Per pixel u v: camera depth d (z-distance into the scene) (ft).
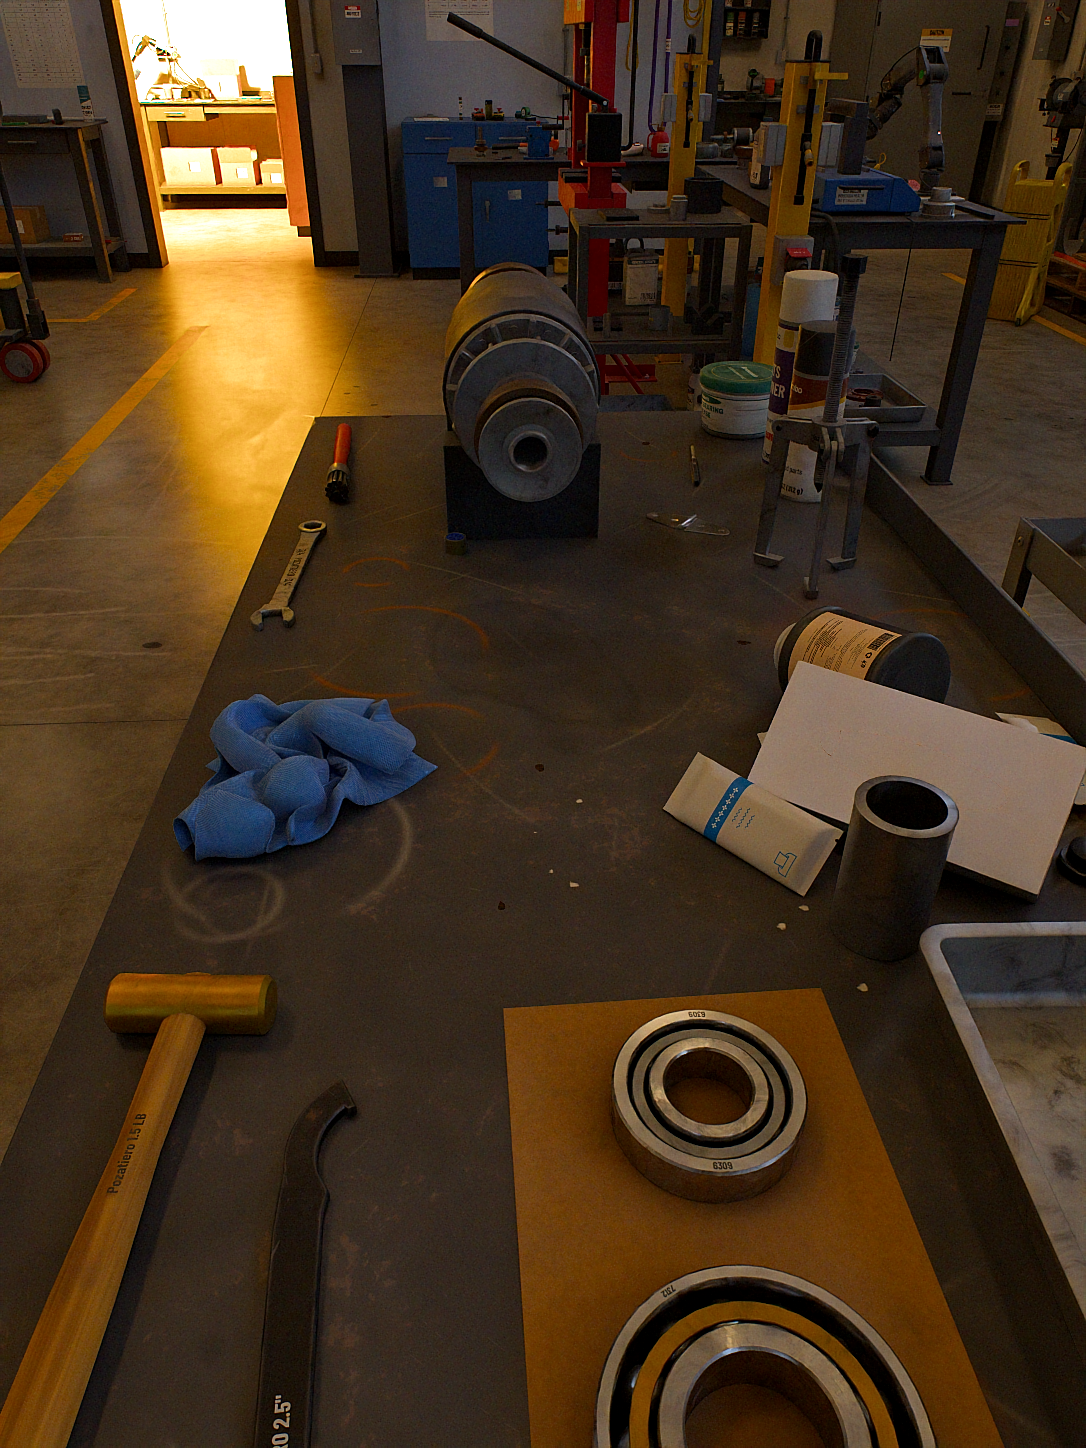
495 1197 1.650
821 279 3.991
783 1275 1.443
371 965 2.062
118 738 7.807
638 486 4.274
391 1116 1.773
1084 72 26.360
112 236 22.979
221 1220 1.617
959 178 30.641
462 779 2.581
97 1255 1.497
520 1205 1.636
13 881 6.482
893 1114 1.779
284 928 2.147
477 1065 1.862
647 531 3.884
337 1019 1.948
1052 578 3.980
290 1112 1.779
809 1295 1.422
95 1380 1.424
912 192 10.732
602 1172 1.684
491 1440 1.364
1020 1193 1.592
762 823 2.305
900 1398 1.328
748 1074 1.751
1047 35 27.025
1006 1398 1.407
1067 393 15.494
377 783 2.548
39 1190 1.658
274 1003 1.938
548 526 3.795
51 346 17.718
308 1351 1.432
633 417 5.054
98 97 21.896
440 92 22.209
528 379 3.035
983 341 18.157
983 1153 1.717
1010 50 29.157
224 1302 1.512
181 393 15.392
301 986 2.016
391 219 23.469
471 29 11.132
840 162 10.913
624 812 2.472
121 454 13.131
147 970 2.050
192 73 29.863
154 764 7.529
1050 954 1.932
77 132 20.731
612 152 11.785
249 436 13.736
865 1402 1.321
